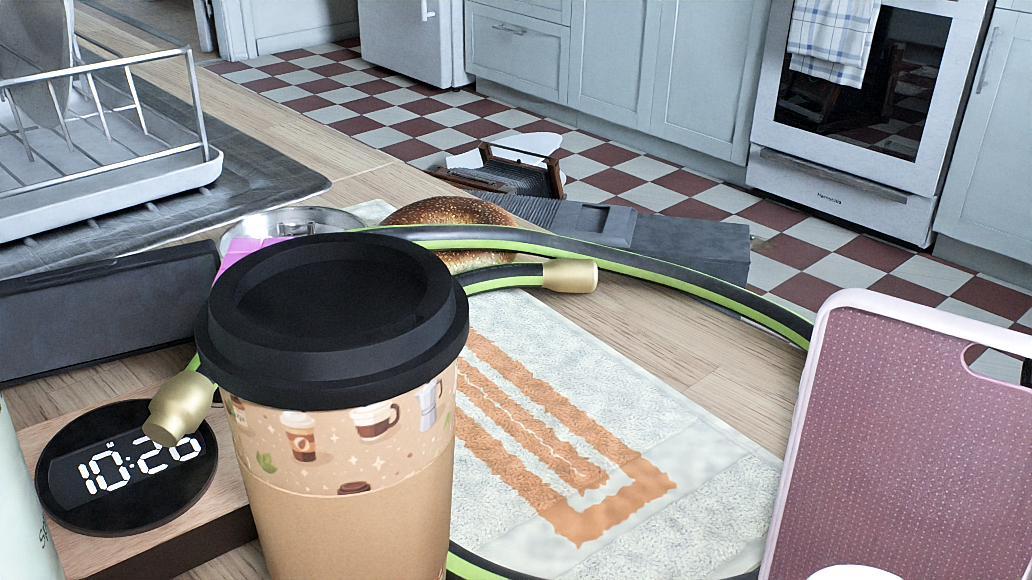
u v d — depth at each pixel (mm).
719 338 537
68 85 661
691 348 527
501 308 556
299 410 238
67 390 482
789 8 2562
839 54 2434
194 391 377
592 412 467
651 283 594
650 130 3128
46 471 372
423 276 278
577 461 433
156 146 791
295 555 278
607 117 3257
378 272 287
